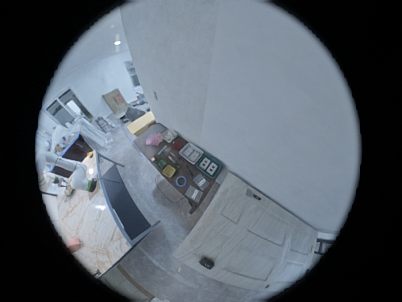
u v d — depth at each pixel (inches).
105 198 17.81
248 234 16.23
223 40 5.53
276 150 12.11
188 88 15.30
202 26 4.71
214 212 20.54
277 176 15.53
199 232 17.06
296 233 12.41
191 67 11.10
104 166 49.42
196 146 34.15
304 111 5.37
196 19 3.94
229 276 8.33
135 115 74.13
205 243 15.42
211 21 3.79
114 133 72.56
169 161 28.89
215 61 8.47
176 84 16.15
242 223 18.45
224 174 36.42
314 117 4.61
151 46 9.86
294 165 10.56
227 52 6.66
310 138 6.23
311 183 8.58
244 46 5.04
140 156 59.59
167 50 9.83
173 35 6.90
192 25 4.86
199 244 15.05
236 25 3.30
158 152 30.65
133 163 55.41
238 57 6.51
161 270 18.29
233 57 6.83
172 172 26.55
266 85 7.07
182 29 5.70
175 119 28.88
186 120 24.96
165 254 25.27
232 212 20.65
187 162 29.26
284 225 15.84
